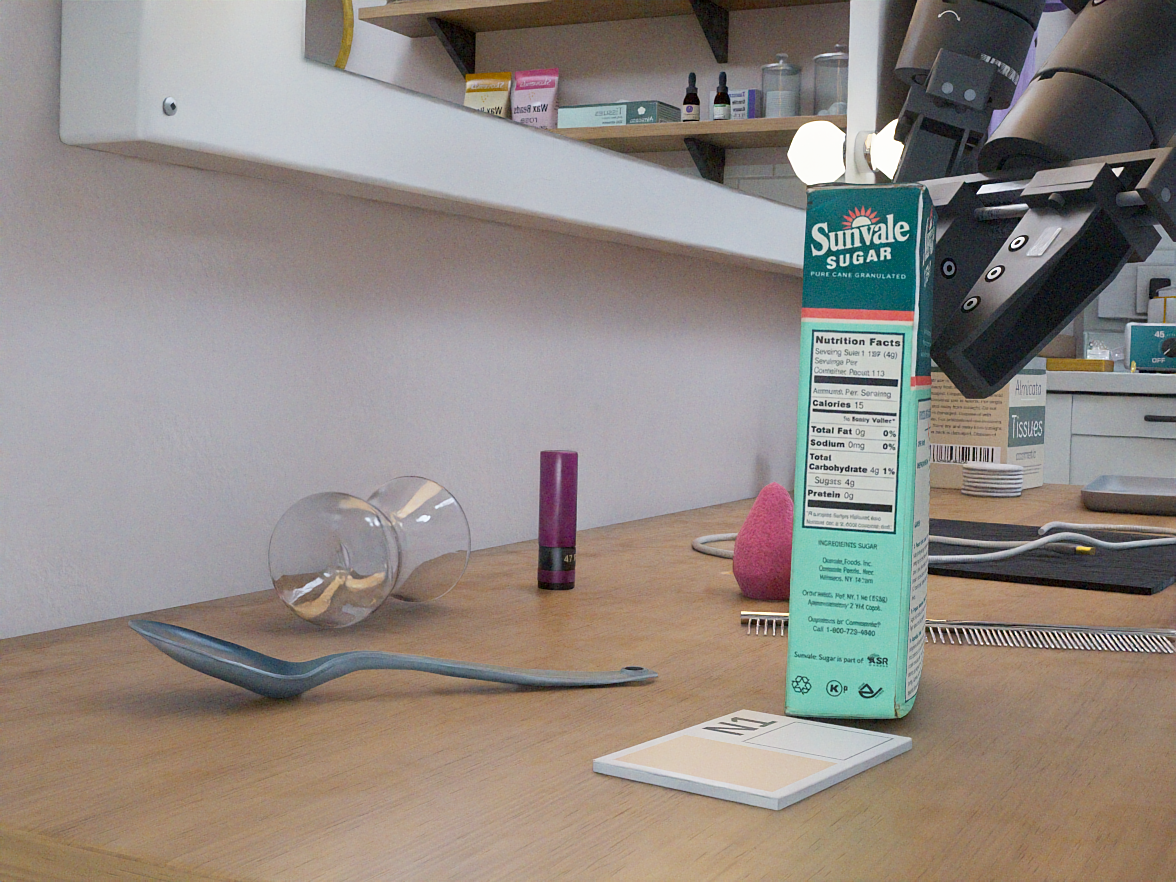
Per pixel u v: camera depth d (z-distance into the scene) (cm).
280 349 77.0
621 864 35.7
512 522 98.8
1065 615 73.9
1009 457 148.7
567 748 46.3
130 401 67.7
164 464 69.8
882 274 49.1
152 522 69.3
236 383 74.1
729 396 131.5
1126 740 48.8
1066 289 55.1
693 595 77.6
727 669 58.9
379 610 70.6
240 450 74.5
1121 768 45.3
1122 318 279.6
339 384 81.5
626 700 53.1
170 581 70.5
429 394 89.4
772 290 139.8
